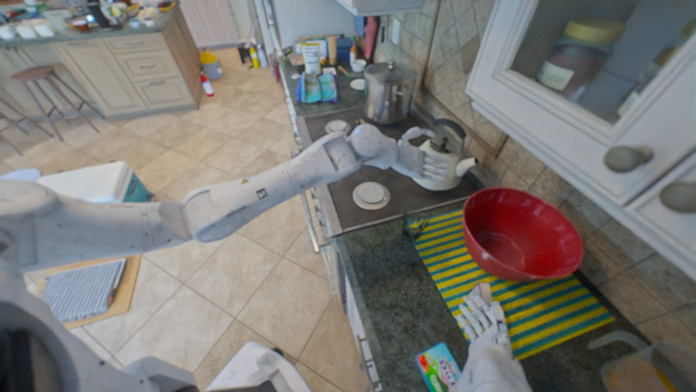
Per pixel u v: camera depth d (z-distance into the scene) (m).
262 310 1.541
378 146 0.582
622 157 0.283
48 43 2.554
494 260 0.608
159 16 2.781
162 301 1.585
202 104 3.285
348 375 1.317
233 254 1.803
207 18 4.265
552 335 0.624
